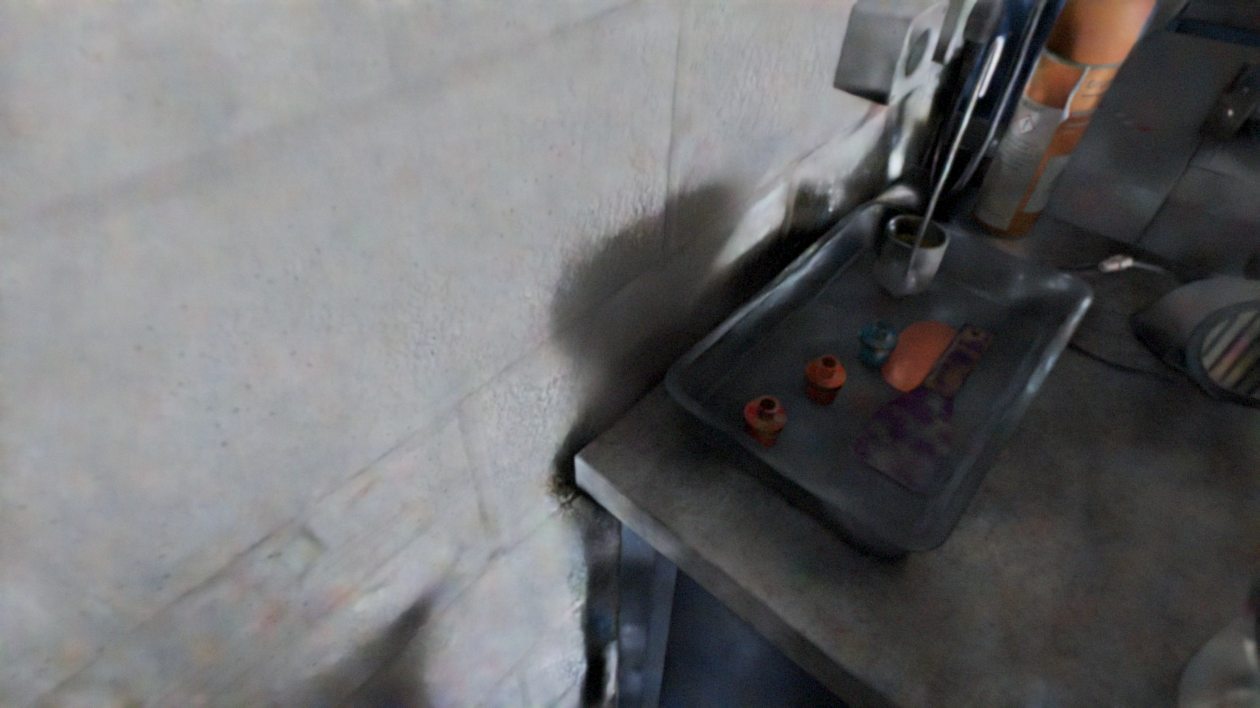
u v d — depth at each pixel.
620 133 0.424
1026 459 0.539
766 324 0.613
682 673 0.830
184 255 0.260
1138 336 0.643
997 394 0.581
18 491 0.257
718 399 0.570
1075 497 0.515
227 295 0.280
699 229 0.562
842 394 0.577
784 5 0.500
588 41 0.367
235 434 0.314
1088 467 0.535
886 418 0.552
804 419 0.556
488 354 0.427
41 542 0.273
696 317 0.640
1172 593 0.464
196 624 0.351
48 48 0.205
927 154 0.985
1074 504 0.511
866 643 0.433
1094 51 0.616
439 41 0.298
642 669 0.753
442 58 0.304
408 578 0.478
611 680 1.017
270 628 0.394
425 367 0.389
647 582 0.623
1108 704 0.413
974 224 0.765
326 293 0.315
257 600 0.375
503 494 0.522
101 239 0.237
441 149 0.326
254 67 0.247
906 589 0.459
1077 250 0.738
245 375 0.303
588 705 0.984
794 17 0.519
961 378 0.576
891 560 0.467
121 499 0.288
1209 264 0.732
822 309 0.654
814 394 0.559
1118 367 0.610
